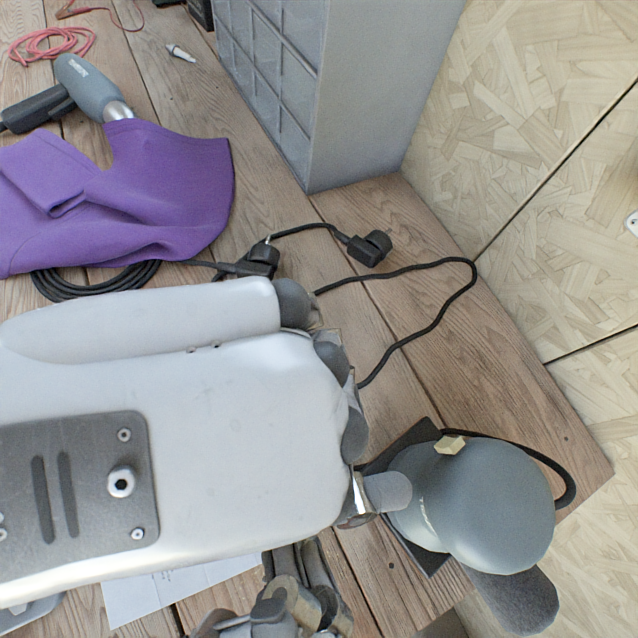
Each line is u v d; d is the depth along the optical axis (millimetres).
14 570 59
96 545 66
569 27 227
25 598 64
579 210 276
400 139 420
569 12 222
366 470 292
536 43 252
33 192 383
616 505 337
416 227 437
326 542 279
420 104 378
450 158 390
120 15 641
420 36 297
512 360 367
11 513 58
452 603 264
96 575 69
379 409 333
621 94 217
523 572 219
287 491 84
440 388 346
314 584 132
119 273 373
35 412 63
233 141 482
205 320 81
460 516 179
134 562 71
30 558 60
